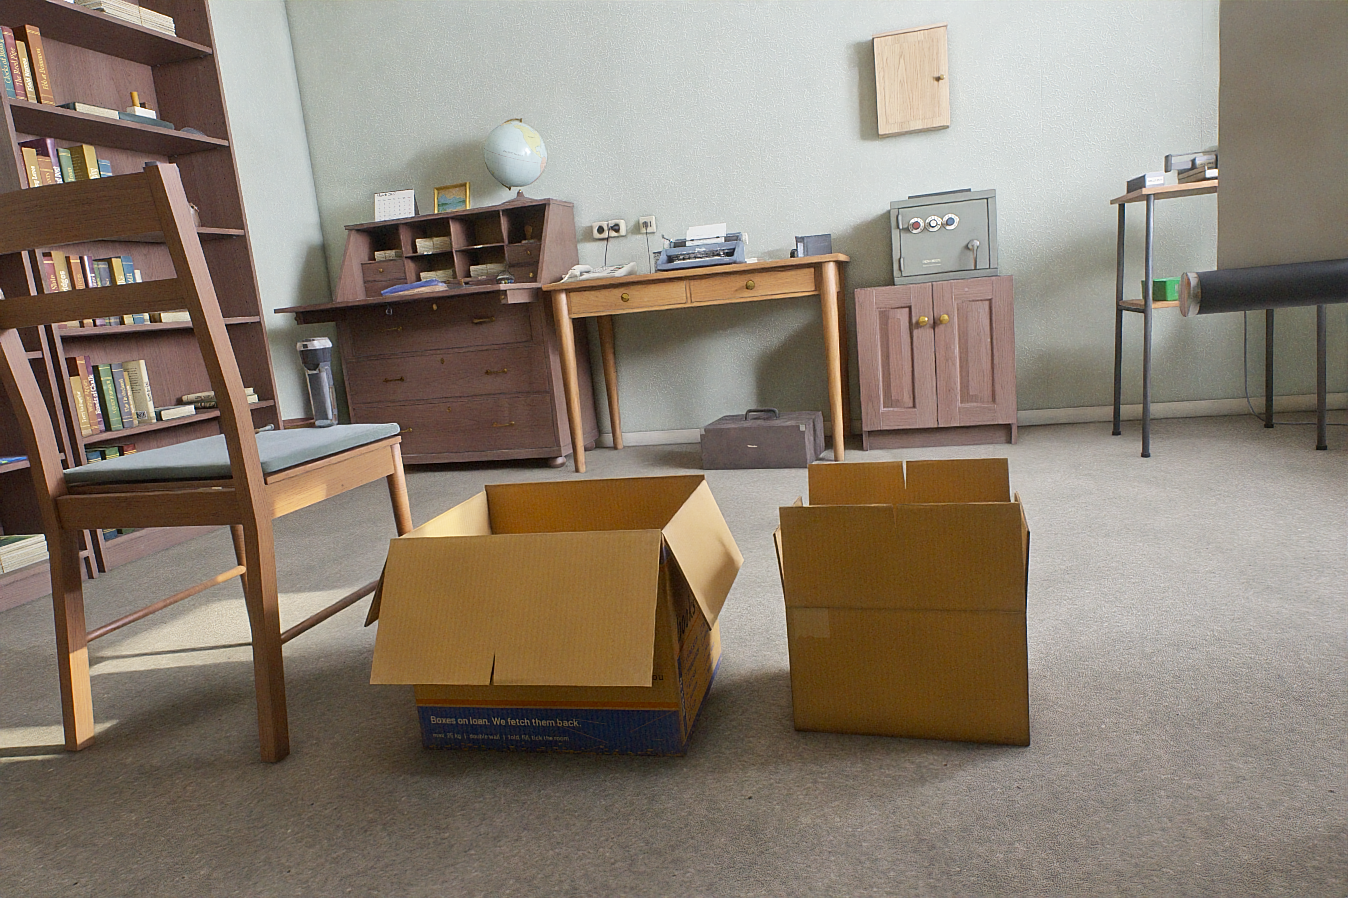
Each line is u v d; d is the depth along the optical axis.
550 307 3.475
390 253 3.813
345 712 1.483
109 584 2.452
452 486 3.387
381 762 1.301
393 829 1.125
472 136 3.837
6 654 1.949
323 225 4.110
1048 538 2.037
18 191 1.233
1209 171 2.591
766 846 1.016
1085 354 3.373
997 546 1.123
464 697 1.290
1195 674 1.323
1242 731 1.157
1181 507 2.176
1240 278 1.262
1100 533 2.036
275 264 3.804
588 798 1.152
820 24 3.388
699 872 0.982
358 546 2.601
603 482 1.524
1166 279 2.918
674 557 1.182
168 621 2.069
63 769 1.378
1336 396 3.174
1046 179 3.291
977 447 3.142
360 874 1.039
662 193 3.672
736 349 3.719
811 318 3.614
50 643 1.994
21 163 2.398
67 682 1.427
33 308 1.304
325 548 2.616
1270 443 2.759
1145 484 2.423
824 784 1.130
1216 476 2.433
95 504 1.392
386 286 3.814
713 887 0.955
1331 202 1.237
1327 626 1.440
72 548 1.436
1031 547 1.985
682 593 1.266
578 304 3.279
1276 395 3.234
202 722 1.499
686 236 3.681
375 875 1.034
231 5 3.624
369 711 1.477
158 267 3.166
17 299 1.313
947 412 3.148
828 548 1.193
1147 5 3.101
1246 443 2.792
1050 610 1.618
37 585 2.384
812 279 3.042
